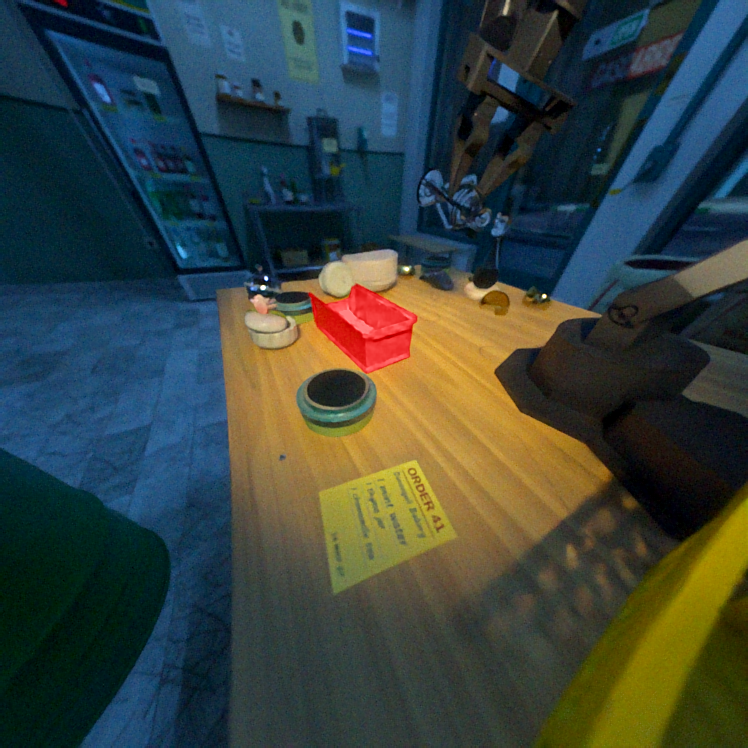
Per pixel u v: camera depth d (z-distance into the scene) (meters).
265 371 0.381
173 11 2.099
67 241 2.446
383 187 3.297
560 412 0.307
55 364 1.719
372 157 3.071
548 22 0.270
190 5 2.113
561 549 0.205
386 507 0.223
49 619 0.544
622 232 1.700
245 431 0.290
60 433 1.292
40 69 2.019
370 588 0.183
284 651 0.162
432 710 0.148
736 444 0.222
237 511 0.222
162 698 0.679
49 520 0.558
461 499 0.231
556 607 0.180
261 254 3.087
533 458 0.267
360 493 0.232
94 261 2.571
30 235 2.360
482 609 0.176
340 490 0.234
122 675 0.698
